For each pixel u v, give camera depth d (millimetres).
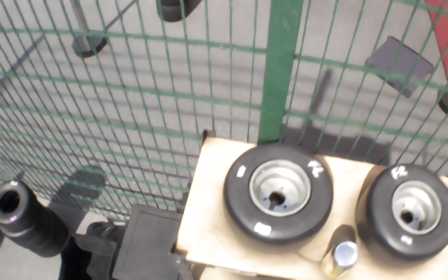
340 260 752
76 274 1931
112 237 2064
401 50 2768
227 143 1045
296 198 879
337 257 756
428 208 822
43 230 1757
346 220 918
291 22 683
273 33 717
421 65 2683
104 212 2148
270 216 790
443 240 742
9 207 1687
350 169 997
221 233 906
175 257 869
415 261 748
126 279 1442
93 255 1996
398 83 2592
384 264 817
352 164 1006
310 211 793
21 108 1228
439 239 742
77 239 1877
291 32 704
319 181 831
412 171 840
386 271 839
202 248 885
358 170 995
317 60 774
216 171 999
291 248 809
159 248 1512
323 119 937
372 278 832
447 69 2704
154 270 1460
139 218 1584
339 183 975
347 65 771
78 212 2144
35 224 1681
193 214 933
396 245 748
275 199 954
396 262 776
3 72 1054
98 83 1010
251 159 863
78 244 1892
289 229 772
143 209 1614
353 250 763
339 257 756
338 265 753
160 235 1544
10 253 1978
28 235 1660
